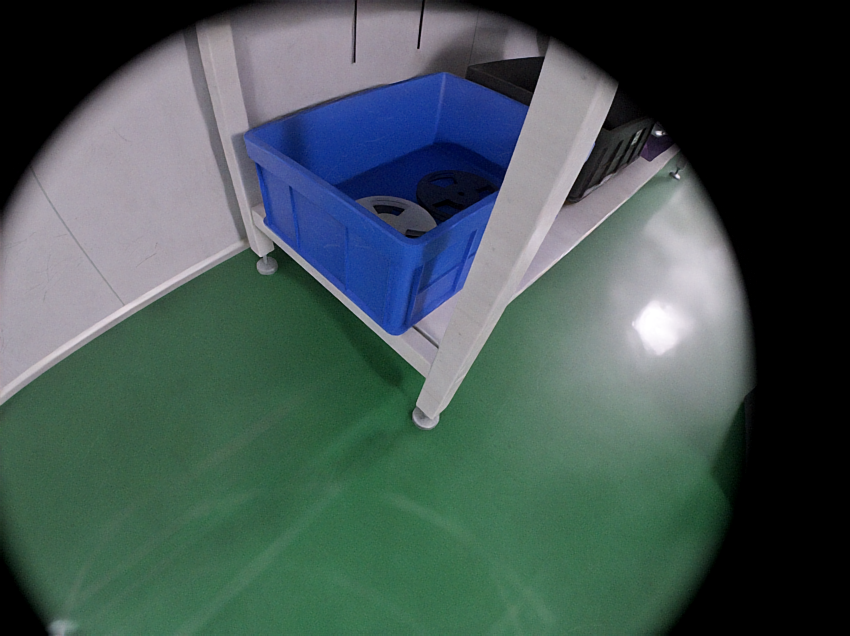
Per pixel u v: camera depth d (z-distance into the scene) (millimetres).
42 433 610
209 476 587
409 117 659
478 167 715
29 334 614
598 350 735
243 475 590
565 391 684
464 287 346
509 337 743
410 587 515
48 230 522
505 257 287
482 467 607
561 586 515
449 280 509
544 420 653
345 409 653
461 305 365
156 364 689
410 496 581
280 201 530
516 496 584
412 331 520
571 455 620
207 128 601
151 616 479
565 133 191
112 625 467
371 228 386
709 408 673
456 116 675
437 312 539
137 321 740
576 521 564
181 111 547
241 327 737
